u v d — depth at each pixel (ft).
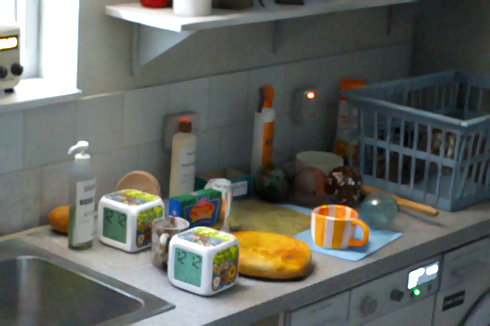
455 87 12.422
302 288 9.018
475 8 12.296
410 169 11.384
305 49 11.608
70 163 9.808
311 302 9.797
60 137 9.656
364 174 11.345
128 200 9.434
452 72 12.365
